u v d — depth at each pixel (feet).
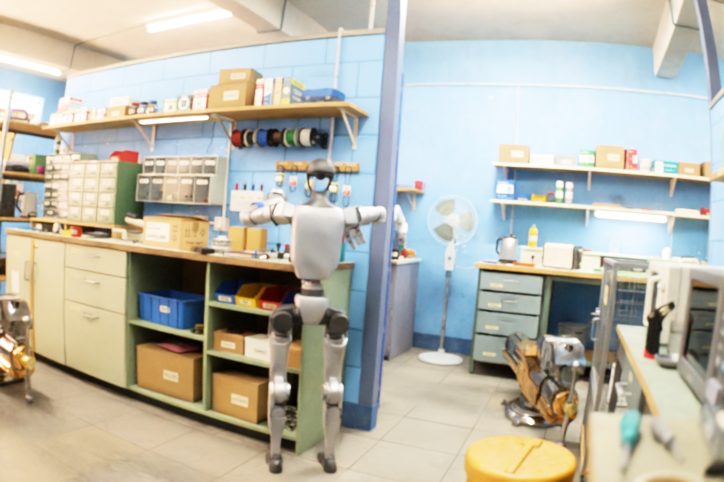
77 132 11.764
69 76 11.942
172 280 9.995
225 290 8.524
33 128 11.703
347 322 7.118
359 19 14.377
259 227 9.651
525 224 14.700
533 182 14.603
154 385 8.866
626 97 13.506
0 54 13.797
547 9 12.157
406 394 11.142
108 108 10.396
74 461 6.164
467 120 15.322
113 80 11.273
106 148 11.304
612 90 13.660
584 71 13.960
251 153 9.719
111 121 10.249
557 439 8.663
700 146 12.664
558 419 8.377
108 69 11.329
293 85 8.690
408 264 14.804
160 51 17.833
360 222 7.177
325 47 9.145
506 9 12.587
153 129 10.673
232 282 8.701
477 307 13.068
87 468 6.067
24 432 6.586
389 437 8.640
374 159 8.792
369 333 8.863
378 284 8.801
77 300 9.421
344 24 14.850
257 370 8.791
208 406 8.350
